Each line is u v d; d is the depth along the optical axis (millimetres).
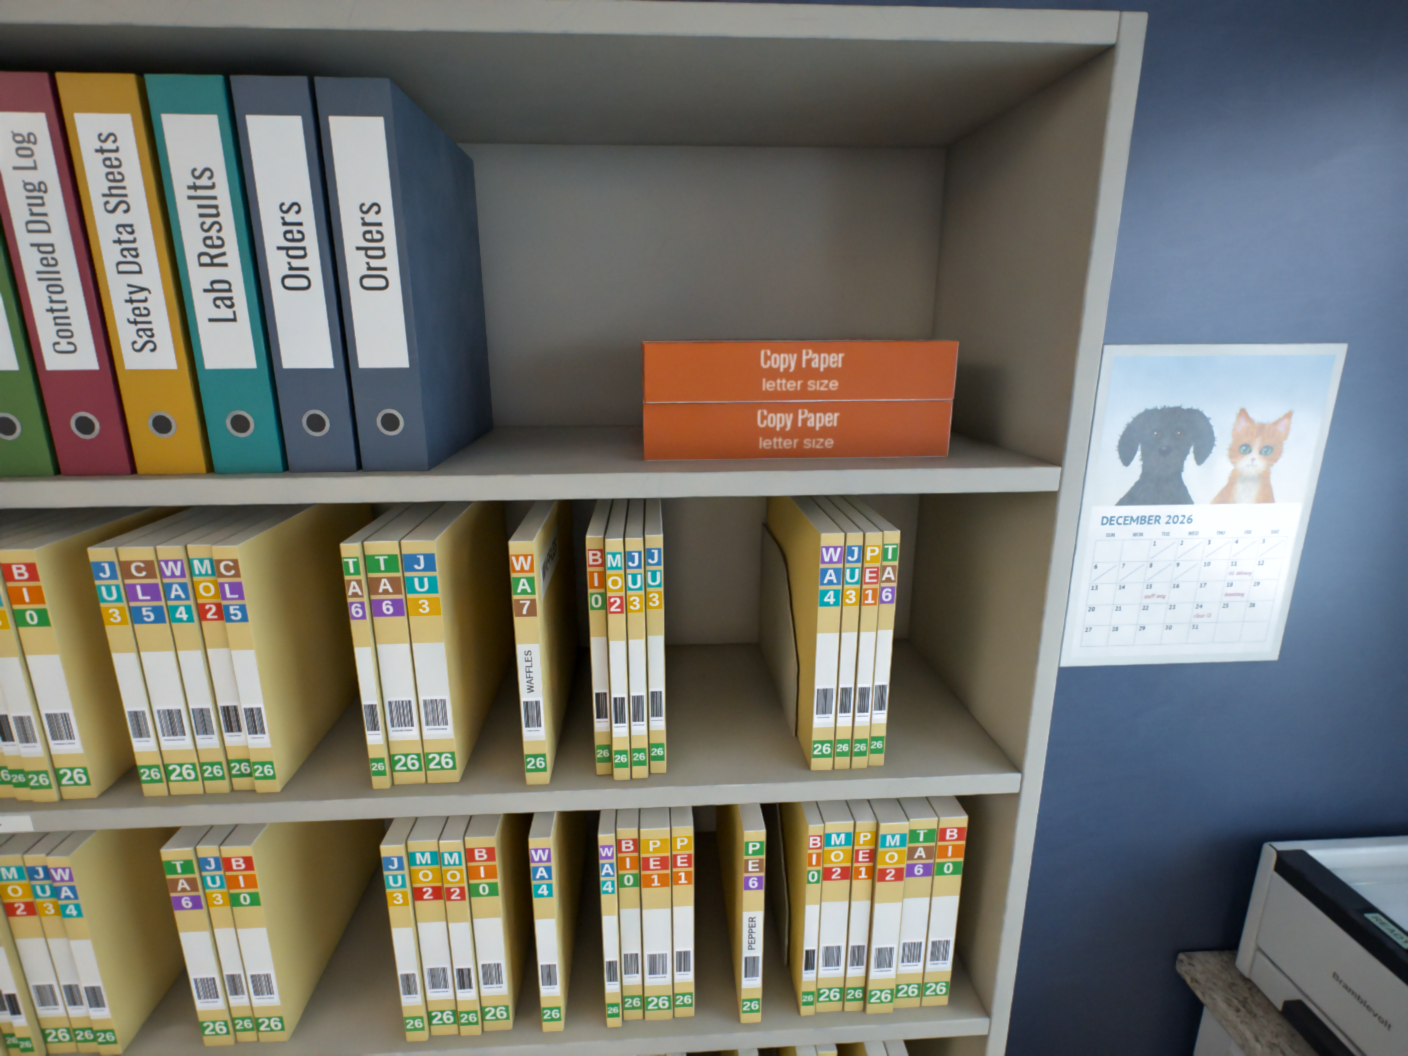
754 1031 771
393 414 603
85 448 596
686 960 767
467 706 729
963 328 818
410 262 579
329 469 612
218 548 617
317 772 711
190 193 552
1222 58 857
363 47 545
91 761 667
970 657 816
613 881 727
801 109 701
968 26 534
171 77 532
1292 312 940
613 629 655
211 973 733
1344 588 1048
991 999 780
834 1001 788
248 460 606
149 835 794
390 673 660
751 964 759
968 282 803
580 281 870
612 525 675
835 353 642
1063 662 1048
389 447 610
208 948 725
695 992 816
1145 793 1120
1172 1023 1247
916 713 816
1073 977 1207
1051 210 635
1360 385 971
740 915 758
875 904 752
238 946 730
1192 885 1172
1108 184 569
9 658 629
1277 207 905
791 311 893
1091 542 1002
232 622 634
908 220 874
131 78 531
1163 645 1050
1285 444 981
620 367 898
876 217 871
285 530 699
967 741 760
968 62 580
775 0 814
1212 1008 1122
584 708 830
